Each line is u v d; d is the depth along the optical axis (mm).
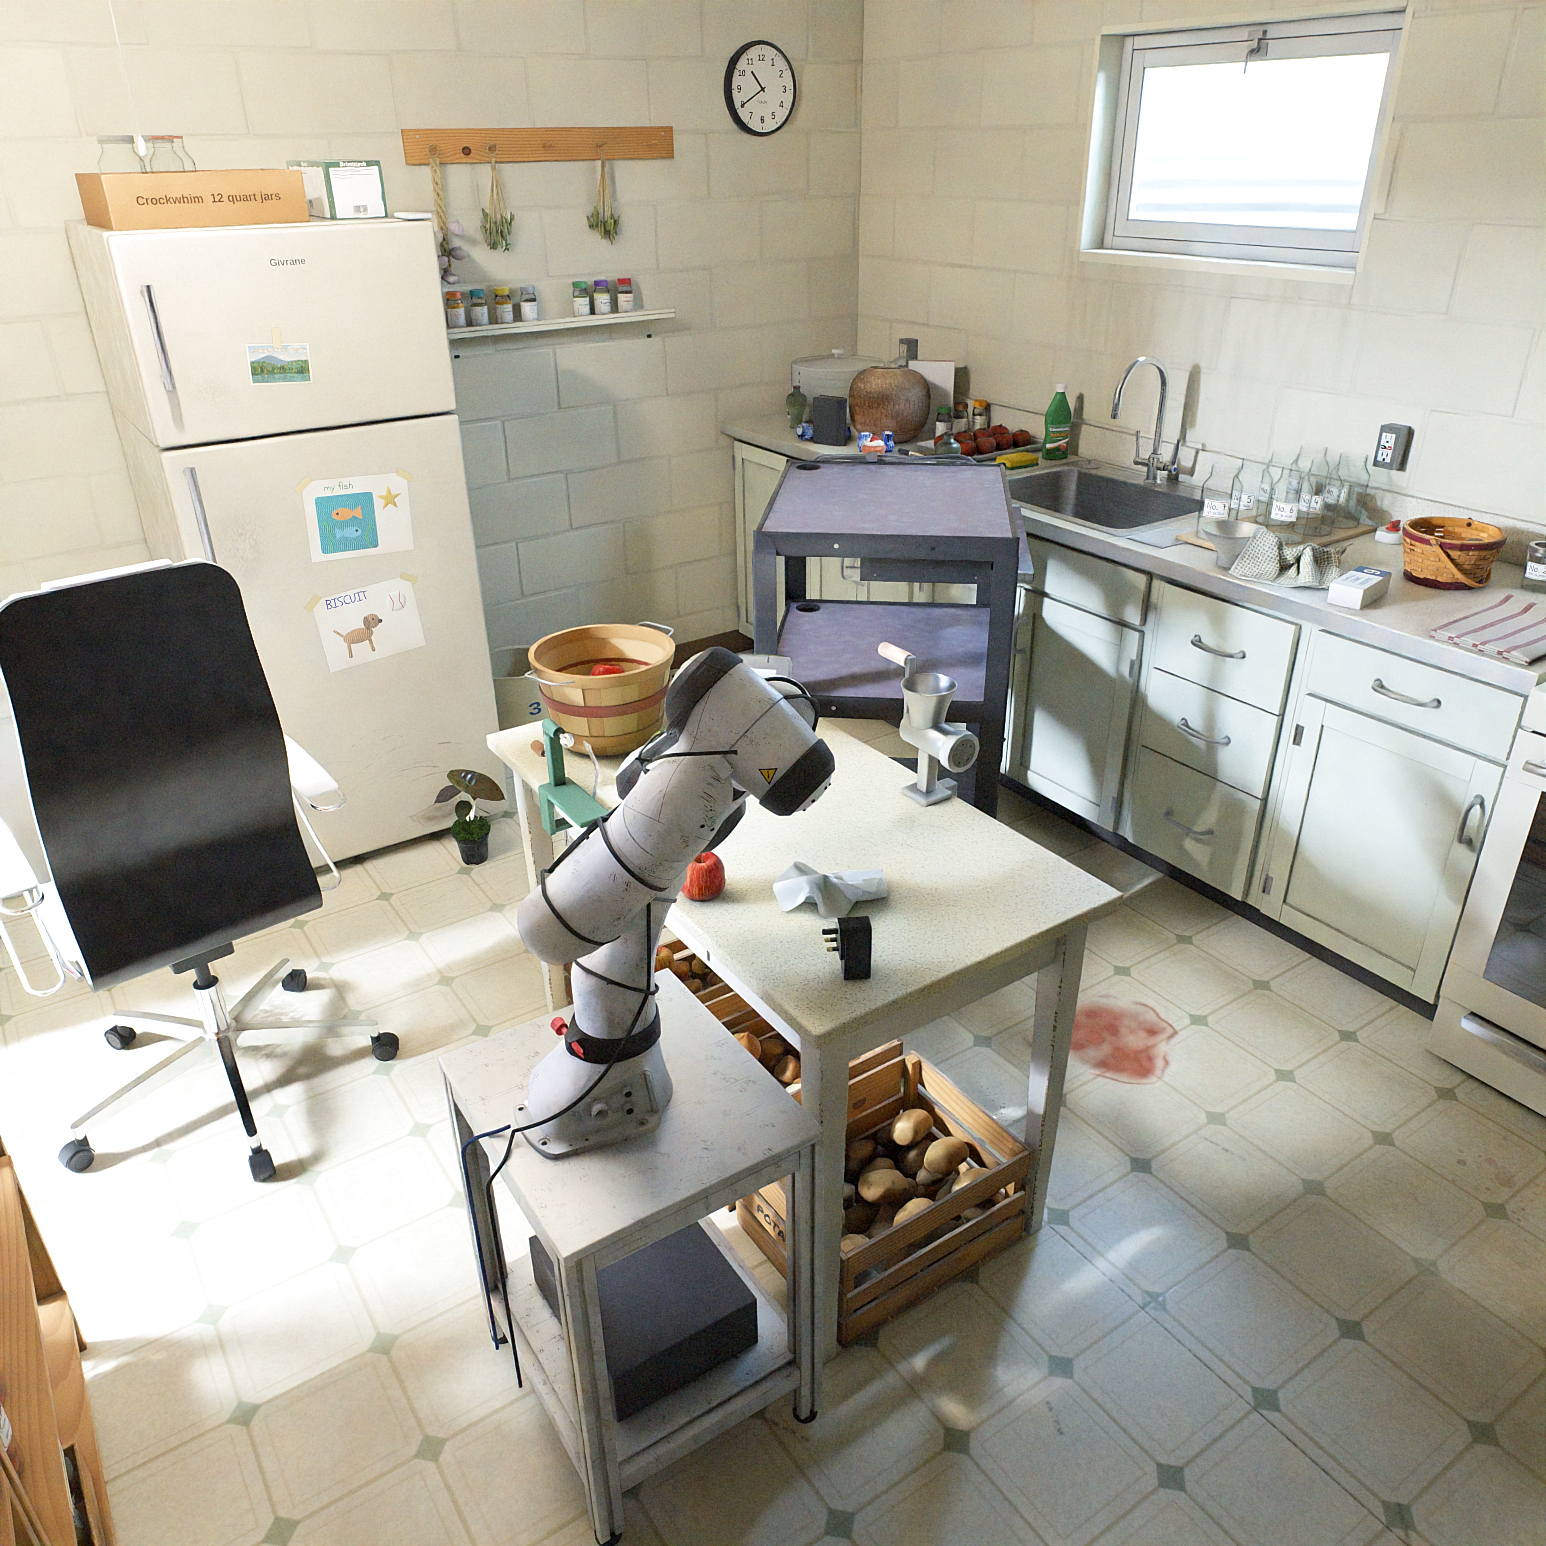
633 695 2296
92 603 1984
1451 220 2767
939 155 4004
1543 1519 1794
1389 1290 2150
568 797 2206
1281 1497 1828
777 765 1367
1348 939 2816
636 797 1401
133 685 2060
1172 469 3456
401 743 3375
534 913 1488
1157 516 3490
